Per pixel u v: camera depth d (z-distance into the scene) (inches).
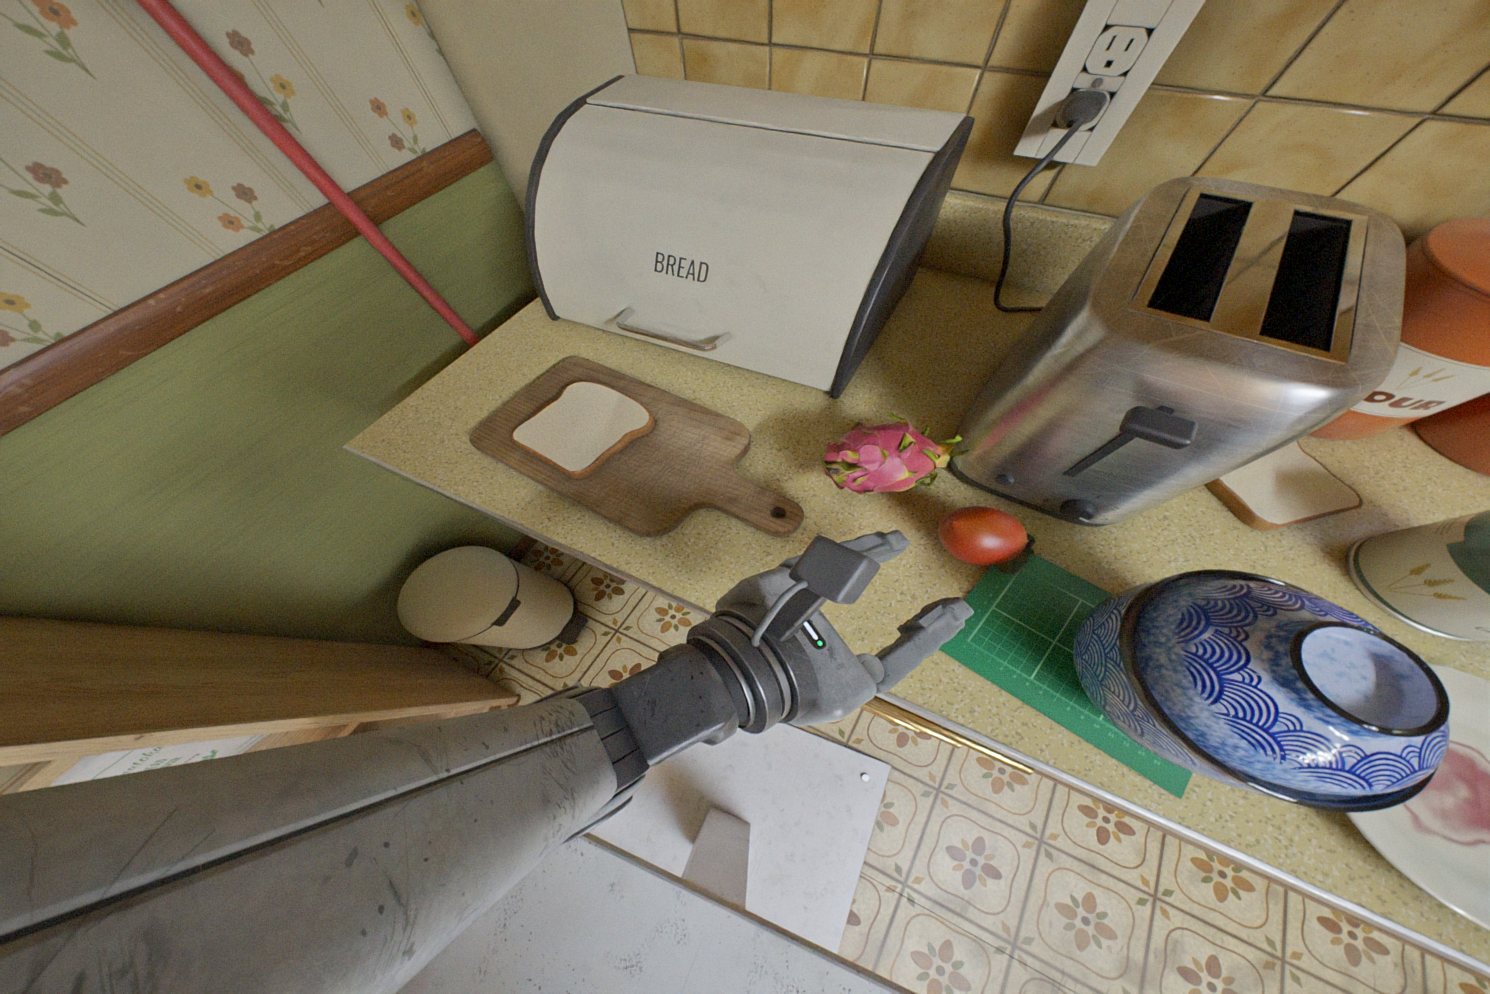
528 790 3.31
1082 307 10.29
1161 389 9.68
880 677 8.67
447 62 24.52
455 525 42.07
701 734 6.58
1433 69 12.22
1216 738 8.61
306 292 24.33
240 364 23.49
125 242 18.56
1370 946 34.06
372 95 22.68
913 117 15.53
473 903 2.43
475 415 18.68
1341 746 7.83
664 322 18.63
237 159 19.99
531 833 3.07
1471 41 11.65
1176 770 11.45
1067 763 11.71
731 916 10.70
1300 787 8.27
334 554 33.22
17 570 20.49
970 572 14.42
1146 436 9.62
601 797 4.40
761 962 10.28
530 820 3.14
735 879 27.79
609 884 11.09
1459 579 11.73
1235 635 8.85
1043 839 38.04
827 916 35.74
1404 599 12.81
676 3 18.04
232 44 18.38
